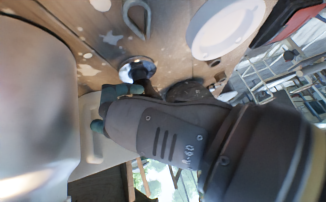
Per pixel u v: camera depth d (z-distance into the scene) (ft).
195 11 0.517
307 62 5.251
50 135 0.301
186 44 0.682
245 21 0.605
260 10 0.509
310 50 10.579
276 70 12.958
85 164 0.637
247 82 13.674
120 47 0.556
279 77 6.782
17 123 0.264
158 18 0.493
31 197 0.263
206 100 0.252
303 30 7.079
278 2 2.884
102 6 0.390
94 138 0.679
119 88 0.452
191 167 0.251
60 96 0.358
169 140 0.235
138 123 0.257
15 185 0.241
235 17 0.596
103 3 0.384
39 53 0.350
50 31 0.416
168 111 0.251
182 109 0.247
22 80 0.298
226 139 0.169
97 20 0.430
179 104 0.265
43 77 0.335
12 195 0.241
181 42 0.656
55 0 0.352
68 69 0.424
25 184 0.253
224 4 0.450
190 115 0.235
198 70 1.006
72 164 0.342
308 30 7.268
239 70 9.574
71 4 0.370
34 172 0.259
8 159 0.238
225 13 0.465
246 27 0.611
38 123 0.290
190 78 1.096
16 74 0.295
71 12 0.387
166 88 1.127
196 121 0.228
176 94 1.017
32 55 0.335
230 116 0.194
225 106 0.237
